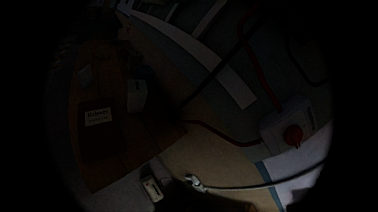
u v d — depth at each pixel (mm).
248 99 165
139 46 467
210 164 368
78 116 140
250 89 166
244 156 250
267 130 128
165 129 333
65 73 440
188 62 264
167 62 350
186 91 333
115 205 304
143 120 301
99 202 227
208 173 399
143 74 276
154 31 313
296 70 89
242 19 95
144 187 484
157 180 695
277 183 153
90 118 169
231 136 267
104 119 201
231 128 240
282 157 156
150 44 388
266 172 197
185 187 715
